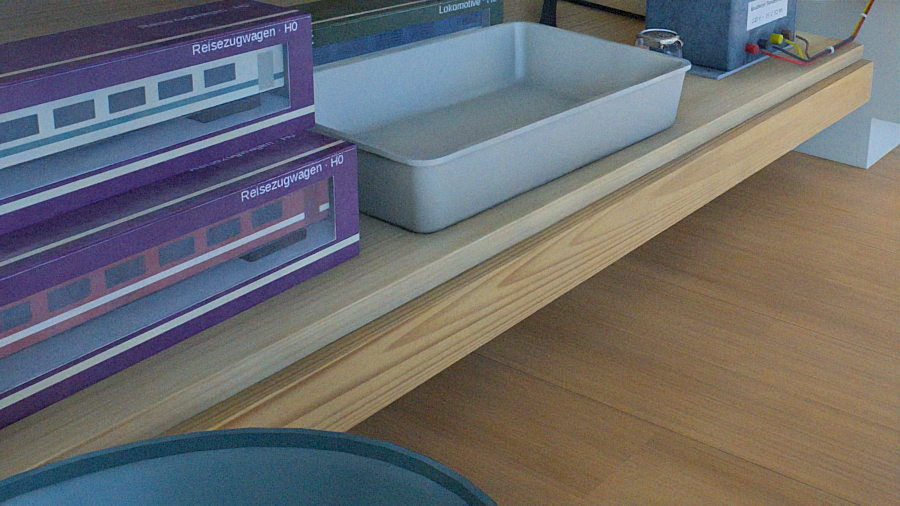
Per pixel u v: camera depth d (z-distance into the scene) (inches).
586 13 51.60
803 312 39.67
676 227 45.69
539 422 32.06
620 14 51.53
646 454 31.04
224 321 23.35
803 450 31.83
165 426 20.70
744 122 40.62
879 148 55.13
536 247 29.42
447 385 33.45
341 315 24.24
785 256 43.93
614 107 33.63
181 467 14.68
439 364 26.66
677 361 35.83
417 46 36.13
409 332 25.48
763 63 45.95
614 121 33.87
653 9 44.51
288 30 25.59
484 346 35.72
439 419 31.79
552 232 30.37
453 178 27.96
